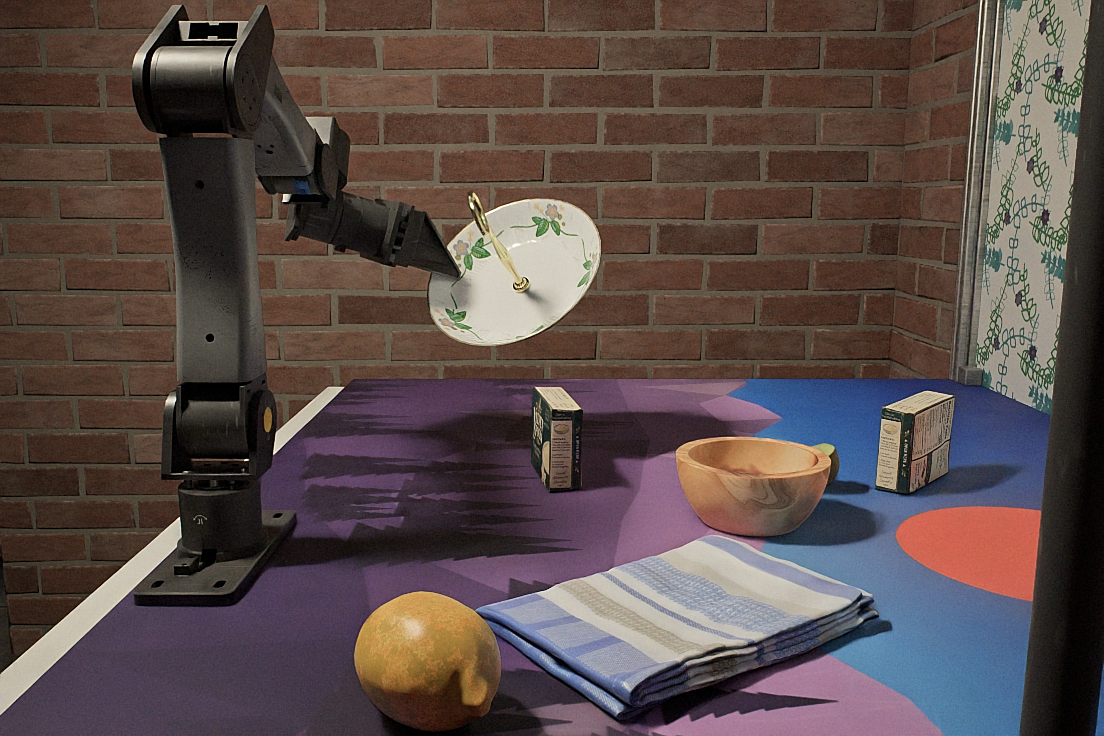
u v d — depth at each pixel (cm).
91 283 198.3
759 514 82.1
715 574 72.1
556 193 196.6
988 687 58.4
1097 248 22.9
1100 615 24.4
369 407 136.0
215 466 78.0
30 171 194.1
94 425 203.8
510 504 93.1
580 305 200.8
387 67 191.5
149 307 199.4
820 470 82.8
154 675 59.8
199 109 71.2
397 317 200.8
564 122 194.1
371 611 69.1
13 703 56.5
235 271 75.0
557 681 59.1
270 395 79.3
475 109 193.5
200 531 75.5
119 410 203.3
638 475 102.9
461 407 136.0
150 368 201.8
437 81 192.3
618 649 59.1
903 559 79.1
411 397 142.8
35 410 203.2
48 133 193.2
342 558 79.2
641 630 62.7
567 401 98.9
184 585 71.1
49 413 203.4
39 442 204.3
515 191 196.4
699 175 196.4
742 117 194.4
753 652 59.9
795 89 193.5
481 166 195.2
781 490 81.1
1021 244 139.6
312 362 202.4
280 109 84.4
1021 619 67.9
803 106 194.3
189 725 54.1
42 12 188.7
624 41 191.3
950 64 173.6
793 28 191.4
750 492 81.2
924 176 185.0
